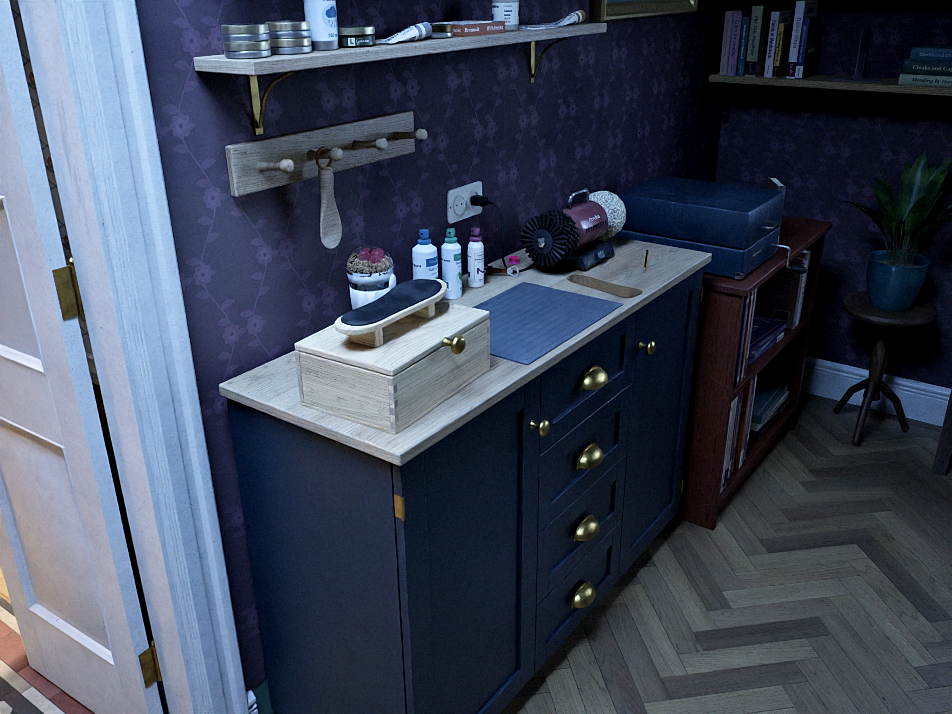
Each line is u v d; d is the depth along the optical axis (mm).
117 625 1774
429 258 1863
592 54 2452
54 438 1639
